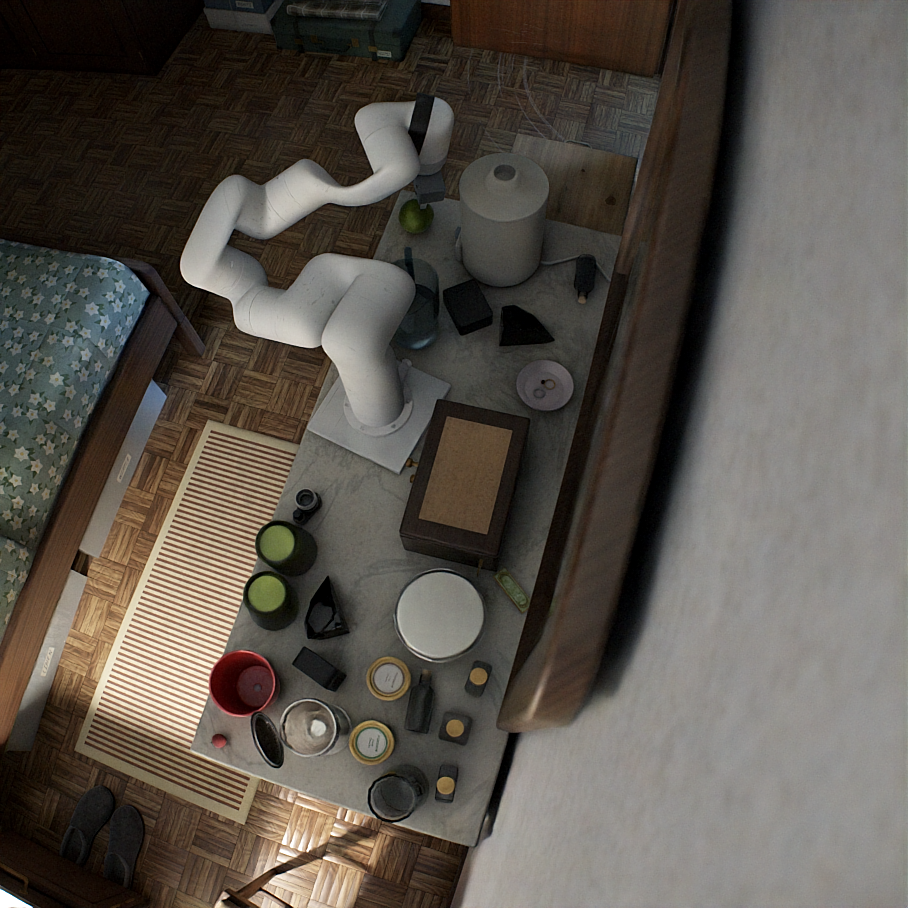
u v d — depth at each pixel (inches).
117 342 78.85
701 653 10.56
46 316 74.36
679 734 10.35
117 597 86.53
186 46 121.25
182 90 116.86
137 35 108.65
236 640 50.06
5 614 67.63
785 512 8.54
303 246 102.98
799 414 8.92
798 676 6.71
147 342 84.25
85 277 75.80
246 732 47.77
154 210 107.43
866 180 7.93
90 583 87.33
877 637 5.33
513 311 55.33
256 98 114.64
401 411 54.25
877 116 7.79
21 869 61.69
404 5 111.79
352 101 112.83
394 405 52.20
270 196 48.15
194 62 119.37
